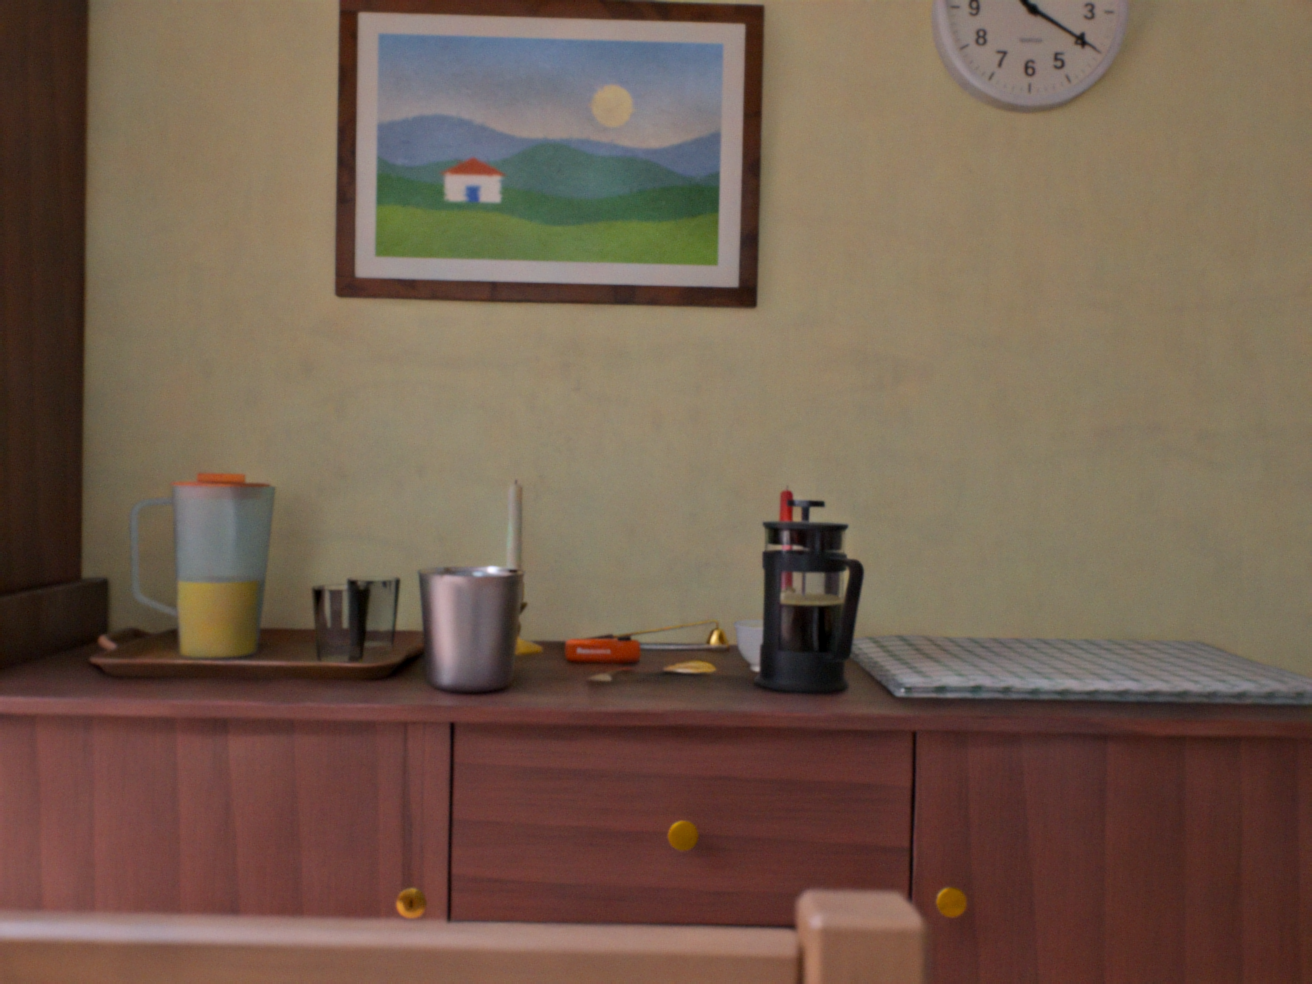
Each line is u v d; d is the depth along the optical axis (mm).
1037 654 1460
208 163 1608
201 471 1616
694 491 1630
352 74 1586
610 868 1177
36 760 1164
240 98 1607
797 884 1181
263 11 1605
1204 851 1188
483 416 1622
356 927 325
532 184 1599
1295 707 1247
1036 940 1187
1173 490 1643
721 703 1196
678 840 1151
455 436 1622
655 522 1630
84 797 1166
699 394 1627
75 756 1165
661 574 1631
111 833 1167
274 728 1168
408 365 1619
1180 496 1643
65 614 1478
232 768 1168
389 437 1620
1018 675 1282
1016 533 1640
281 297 1613
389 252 1598
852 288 1628
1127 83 1629
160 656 1390
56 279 1527
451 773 1183
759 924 1192
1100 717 1167
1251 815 1188
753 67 1595
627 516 1629
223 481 1414
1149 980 1190
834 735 1178
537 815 1174
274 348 1615
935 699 1245
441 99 1593
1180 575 1645
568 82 1595
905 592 1638
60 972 317
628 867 1177
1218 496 1644
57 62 1517
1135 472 1641
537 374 1622
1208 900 1189
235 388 1615
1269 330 1640
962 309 1632
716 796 1177
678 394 1627
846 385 1631
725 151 1602
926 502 1636
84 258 1601
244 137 1608
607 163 1600
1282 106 1634
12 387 1427
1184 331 1638
